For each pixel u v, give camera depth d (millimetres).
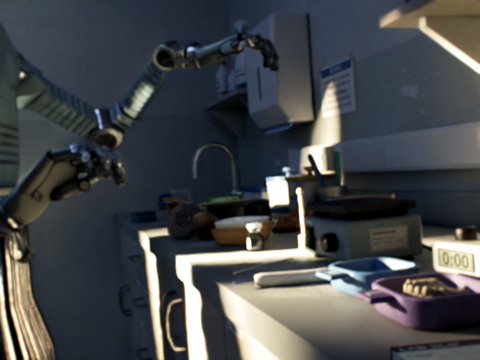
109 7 2521
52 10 2454
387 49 1420
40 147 2444
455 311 503
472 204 1137
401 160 1345
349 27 1593
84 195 2497
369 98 1520
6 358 1088
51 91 1433
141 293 1823
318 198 1523
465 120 1167
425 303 500
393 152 1375
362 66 1542
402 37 1355
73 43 2479
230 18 2645
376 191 1484
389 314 546
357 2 1541
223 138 2673
